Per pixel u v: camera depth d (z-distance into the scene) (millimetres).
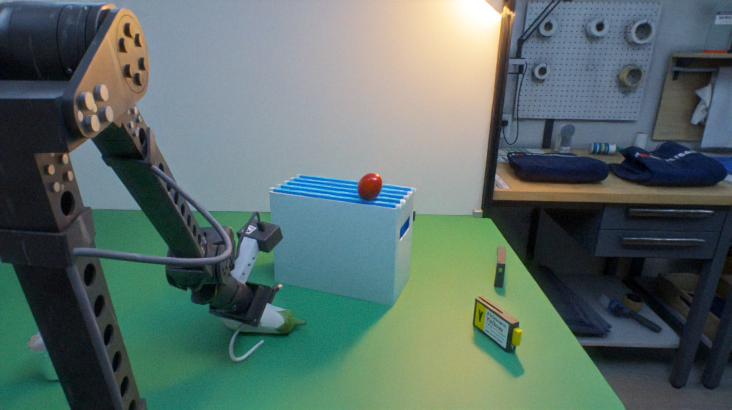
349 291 1030
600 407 722
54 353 295
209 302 685
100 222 1450
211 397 730
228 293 709
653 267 2499
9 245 252
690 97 2167
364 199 953
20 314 947
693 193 1570
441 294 1052
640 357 2065
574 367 814
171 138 1482
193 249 558
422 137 1476
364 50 1386
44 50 273
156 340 870
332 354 838
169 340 871
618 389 1866
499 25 1360
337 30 1367
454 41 1376
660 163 1674
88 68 247
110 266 1161
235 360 795
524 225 2436
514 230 2447
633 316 1995
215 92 1431
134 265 1168
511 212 2413
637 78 2116
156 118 1460
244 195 1547
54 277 269
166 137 1481
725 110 2099
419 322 942
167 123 1465
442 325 932
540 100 2183
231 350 780
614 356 2069
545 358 836
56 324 285
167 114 1456
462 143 1481
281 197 1014
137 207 1564
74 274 260
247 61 1399
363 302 1013
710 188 1633
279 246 1060
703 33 2093
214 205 1560
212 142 1485
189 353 835
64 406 707
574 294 2173
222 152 1497
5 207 246
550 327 931
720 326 1801
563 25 2068
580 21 2060
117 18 286
